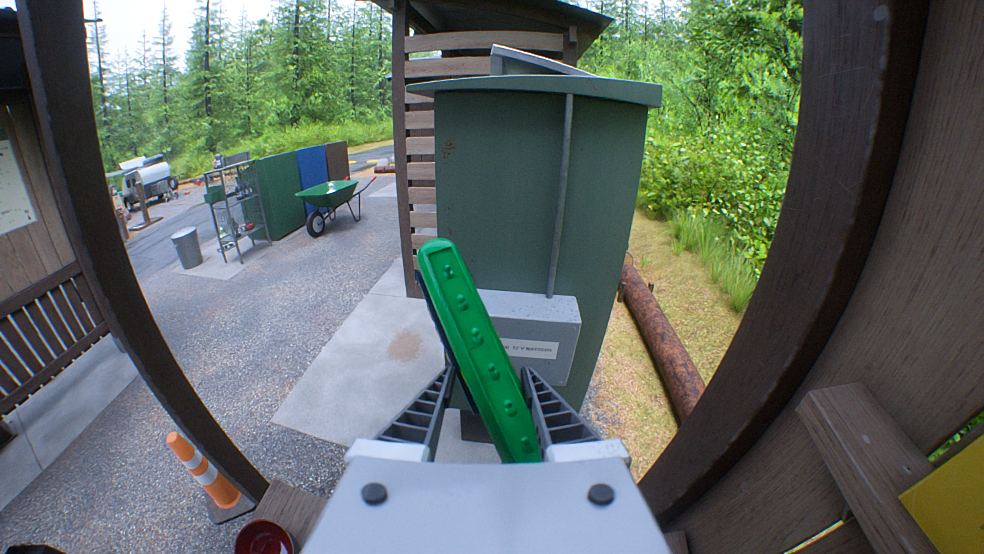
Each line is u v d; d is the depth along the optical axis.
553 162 0.709
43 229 0.726
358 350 1.867
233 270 2.813
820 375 0.165
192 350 1.661
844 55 0.089
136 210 7.512
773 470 0.190
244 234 2.990
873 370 0.106
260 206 3.158
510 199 0.767
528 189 0.749
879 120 0.080
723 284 2.137
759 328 0.229
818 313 0.155
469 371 0.143
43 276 0.748
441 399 0.123
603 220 0.757
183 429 0.517
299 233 3.821
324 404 1.460
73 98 0.175
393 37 1.550
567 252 0.813
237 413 1.299
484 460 1.244
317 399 1.484
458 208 0.796
